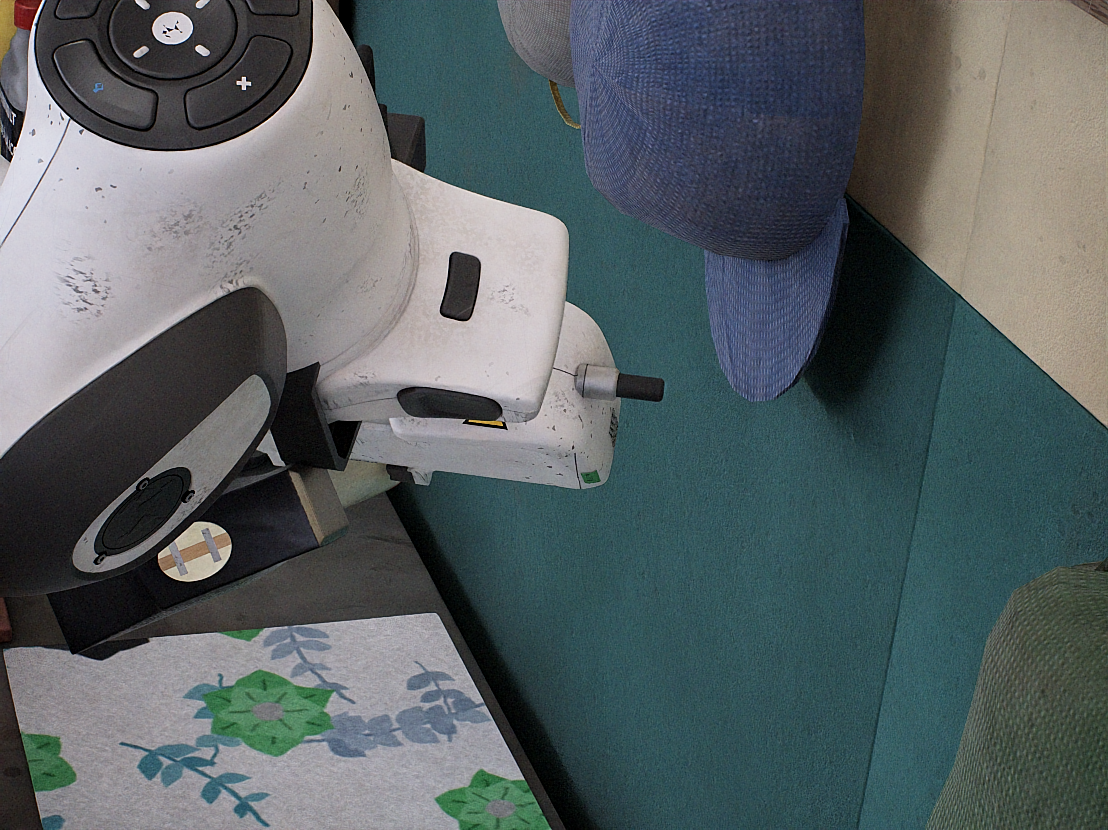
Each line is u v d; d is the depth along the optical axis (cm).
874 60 103.4
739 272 107.2
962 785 79.5
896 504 104.0
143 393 59.8
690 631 128.2
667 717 132.3
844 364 108.0
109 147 57.3
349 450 73.3
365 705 153.2
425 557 177.9
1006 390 94.3
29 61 58.6
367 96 62.4
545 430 76.1
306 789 144.5
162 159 57.3
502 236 72.3
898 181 102.0
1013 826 75.0
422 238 71.6
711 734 126.3
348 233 63.7
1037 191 91.2
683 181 98.3
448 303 71.0
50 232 58.3
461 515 168.1
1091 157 87.3
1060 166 89.4
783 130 96.1
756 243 100.4
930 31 98.4
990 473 95.9
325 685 154.9
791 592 115.3
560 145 142.9
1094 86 86.8
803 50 94.9
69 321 58.7
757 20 94.7
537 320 71.7
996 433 95.3
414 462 82.4
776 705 117.9
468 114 160.1
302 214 61.1
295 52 58.6
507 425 75.9
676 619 130.0
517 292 71.8
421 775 147.0
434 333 70.8
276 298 63.6
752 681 120.6
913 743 104.0
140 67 57.8
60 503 59.5
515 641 158.1
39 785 142.3
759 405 117.4
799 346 103.7
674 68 96.1
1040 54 90.2
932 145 98.9
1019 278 92.9
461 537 168.5
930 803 102.8
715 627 124.8
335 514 73.3
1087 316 88.4
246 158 57.9
